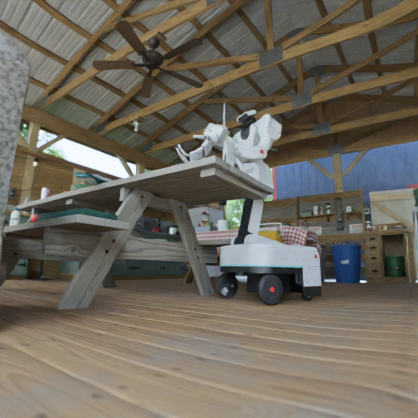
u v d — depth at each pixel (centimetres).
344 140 634.0
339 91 419.8
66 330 95.6
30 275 436.2
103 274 163.6
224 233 429.1
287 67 566.0
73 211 140.9
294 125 577.8
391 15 284.6
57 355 67.1
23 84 95.9
